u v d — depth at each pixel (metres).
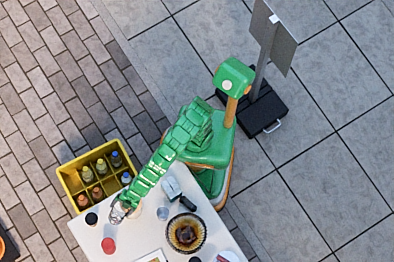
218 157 4.230
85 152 5.073
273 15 4.081
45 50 5.273
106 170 4.915
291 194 5.036
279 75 5.275
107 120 5.141
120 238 4.168
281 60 4.377
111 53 5.282
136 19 5.361
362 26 5.403
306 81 5.269
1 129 5.100
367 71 5.304
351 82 5.277
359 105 5.230
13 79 5.204
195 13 5.390
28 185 4.996
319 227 4.978
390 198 5.048
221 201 4.910
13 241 4.888
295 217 4.992
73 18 5.349
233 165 5.079
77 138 5.099
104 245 4.048
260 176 5.063
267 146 5.125
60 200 4.976
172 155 3.628
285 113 5.129
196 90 5.223
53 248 4.884
